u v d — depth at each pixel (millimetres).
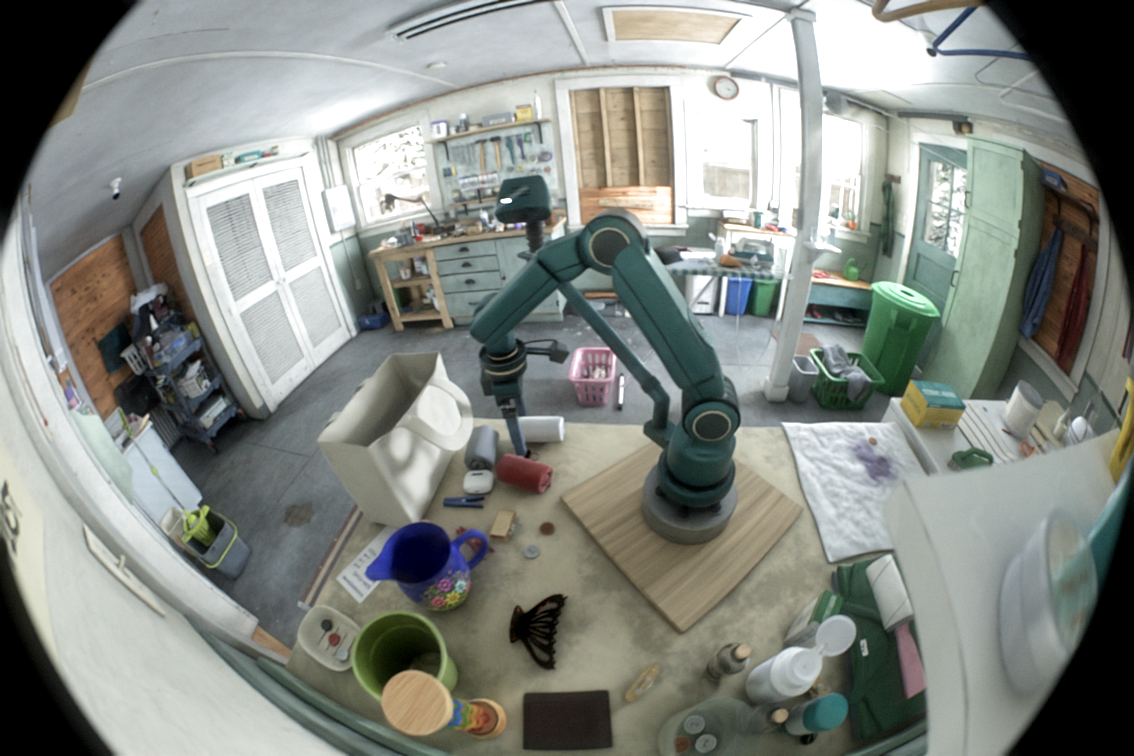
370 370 2929
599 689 333
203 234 1596
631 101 2447
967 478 70
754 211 2537
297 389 2824
